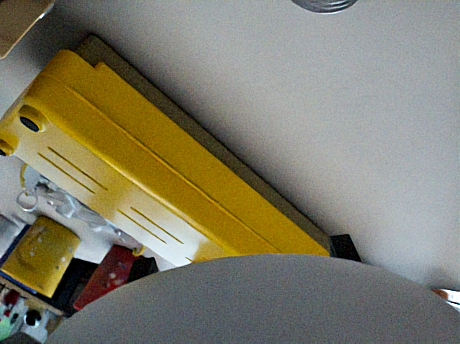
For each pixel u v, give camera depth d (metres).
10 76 0.274
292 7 0.143
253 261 0.064
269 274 0.059
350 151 0.193
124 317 0.056
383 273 0.064
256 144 0.220
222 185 0.220
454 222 0.203
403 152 0.179
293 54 0.160
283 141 0.208
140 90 0.208
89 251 0.650
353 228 0.249
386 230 0.236
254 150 0.225
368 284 0.059
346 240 0.094
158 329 0.052
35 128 0.178
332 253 0.094
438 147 0.168
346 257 0.088
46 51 0.230
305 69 0.164
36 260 0.549
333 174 0.213
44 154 0.217
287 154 0.216
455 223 0.204
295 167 0.222
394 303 0.055
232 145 0.230
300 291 0.055
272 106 0.190
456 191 0.184
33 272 0.543
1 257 0.669
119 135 0.192
